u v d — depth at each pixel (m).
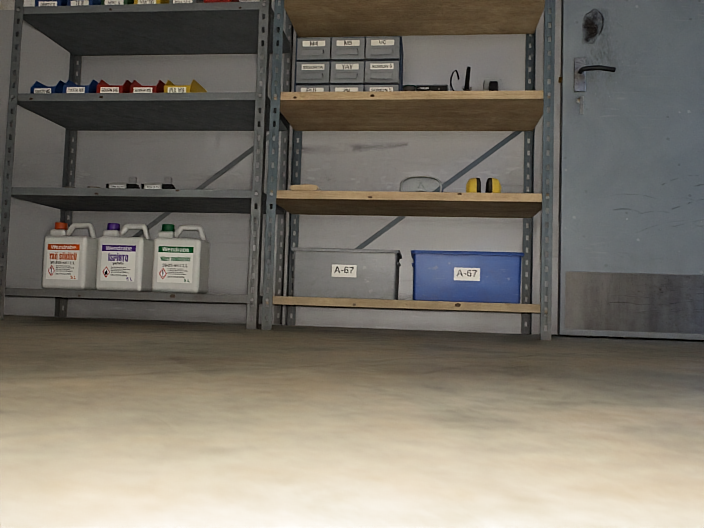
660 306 2.373
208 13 2.357
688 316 2.360
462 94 2.206
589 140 2.440
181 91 2.364
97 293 2.307
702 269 2.366
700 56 2.417
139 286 2.440
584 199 2.428
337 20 2.539
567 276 2.415
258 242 2.250
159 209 2.647
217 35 2.553
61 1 2.440
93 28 2.523
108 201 2.463
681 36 2.429
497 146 2.596
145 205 2.541
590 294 2.402
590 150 2.437
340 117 2.472
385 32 2.638
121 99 2.345
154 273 2.435
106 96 2.353
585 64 2.456
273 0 2.747
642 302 2.380
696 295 2.362
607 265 2.403
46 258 2.502
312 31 2.650
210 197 2.284
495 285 2.219
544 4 2.350
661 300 2.374
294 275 2.301
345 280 2.278
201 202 2.412
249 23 2.432
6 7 2.886
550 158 2.156
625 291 2.390
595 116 2.444
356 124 2.563
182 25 2.469
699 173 2.390
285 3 2.407
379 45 2.452
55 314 2.729
